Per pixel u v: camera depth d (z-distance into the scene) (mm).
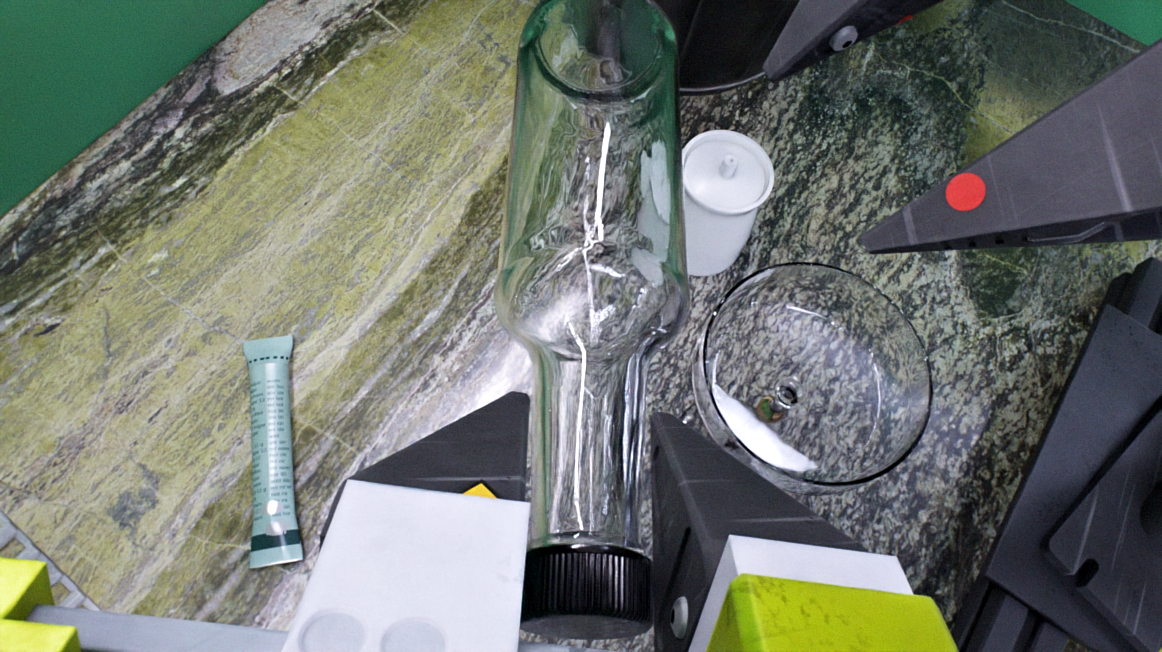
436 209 552
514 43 615
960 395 537
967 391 539
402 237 541
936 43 659
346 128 570
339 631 81
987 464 520
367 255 534
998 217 145
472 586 88
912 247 157
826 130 613
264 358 482
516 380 510
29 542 443
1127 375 503
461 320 522
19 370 481
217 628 94
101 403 479
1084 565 453
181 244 523
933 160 612
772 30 534
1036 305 571
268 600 446
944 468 516
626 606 141
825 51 175
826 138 610
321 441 483
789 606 81
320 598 83
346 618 82
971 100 639
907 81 640
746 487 136
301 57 590
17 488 456
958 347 551
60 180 532
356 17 610
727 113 610
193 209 534
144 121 556
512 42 615
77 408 476
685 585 120
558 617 141
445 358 511
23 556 437
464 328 520
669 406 514
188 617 439
